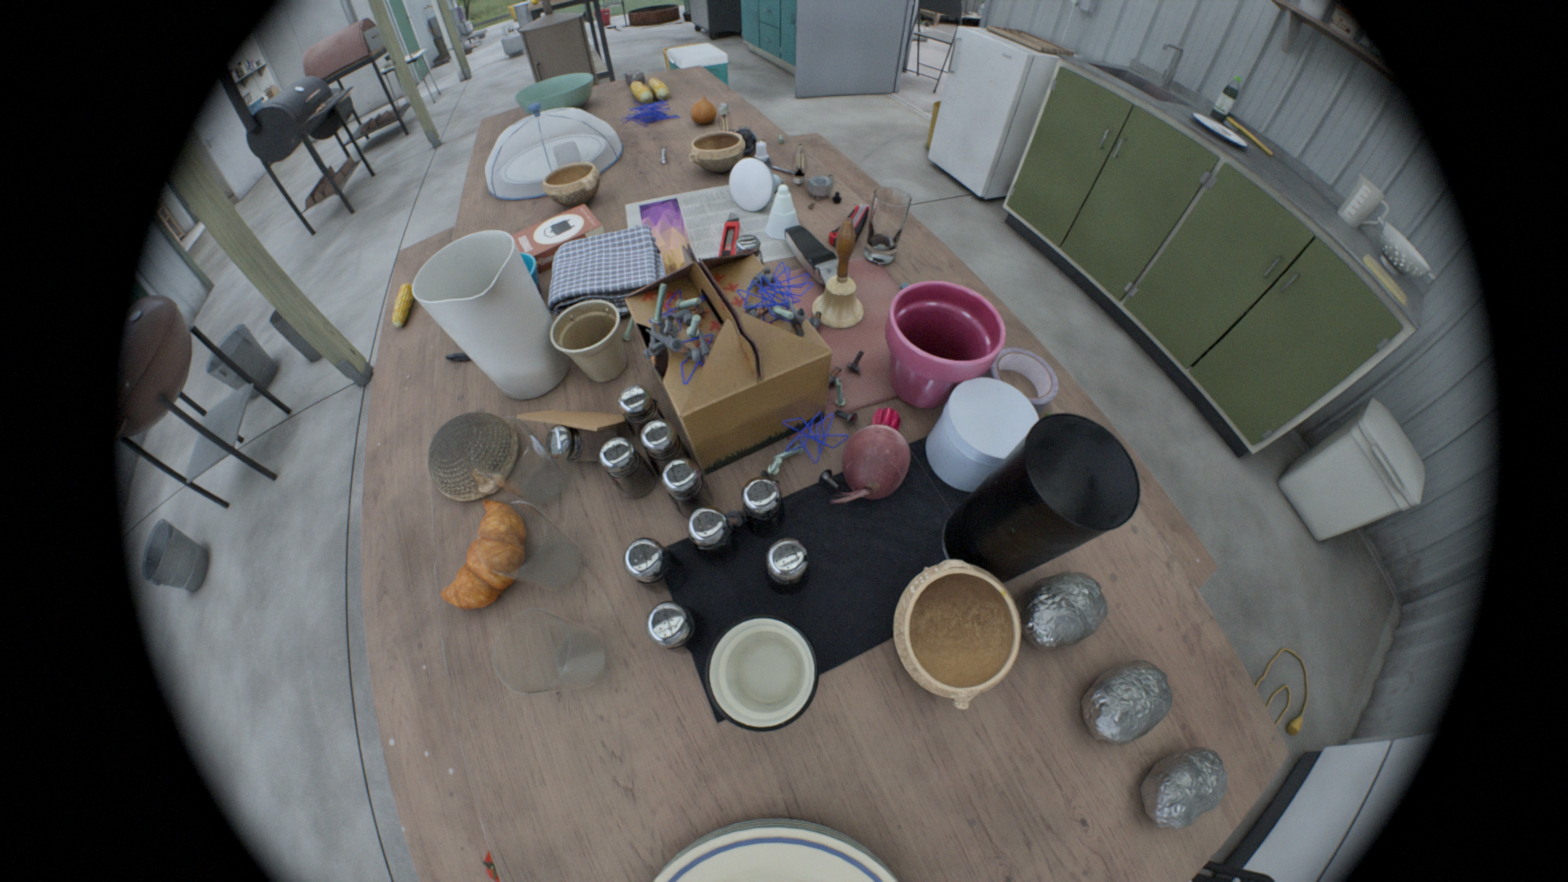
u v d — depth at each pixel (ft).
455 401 1.791
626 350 1.970
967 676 1.229
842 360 1.975
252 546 3.465
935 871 0.999
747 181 2.462
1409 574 3.413
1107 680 1.175
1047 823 1.058
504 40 13.771
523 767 1.091
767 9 10.316
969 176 7.218
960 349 1.825
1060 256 6.351
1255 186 3.208
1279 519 4.240
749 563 1.477
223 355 3.283
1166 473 4.544
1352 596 3.636
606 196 2.717
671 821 1.057
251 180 10.346
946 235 6.739
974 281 3.854
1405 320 2.221
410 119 11.086
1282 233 3.150
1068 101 4.774
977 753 1.183
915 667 1.141
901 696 1.275
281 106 4.623
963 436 1.421
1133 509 0.920
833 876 0.914
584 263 1.973
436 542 1.446
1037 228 6.283
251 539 3.507
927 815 1.089
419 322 3.412
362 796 2.441
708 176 2.862
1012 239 6.827
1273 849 1.980
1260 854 2.048
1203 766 0.972
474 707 1.166
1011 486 1.046
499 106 10.559
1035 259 6.563
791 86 10.571
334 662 3.027
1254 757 1.085
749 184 2.467
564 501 1.569
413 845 1.464
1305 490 4.100
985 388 1.533
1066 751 1.174
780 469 1.678
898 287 2.262
